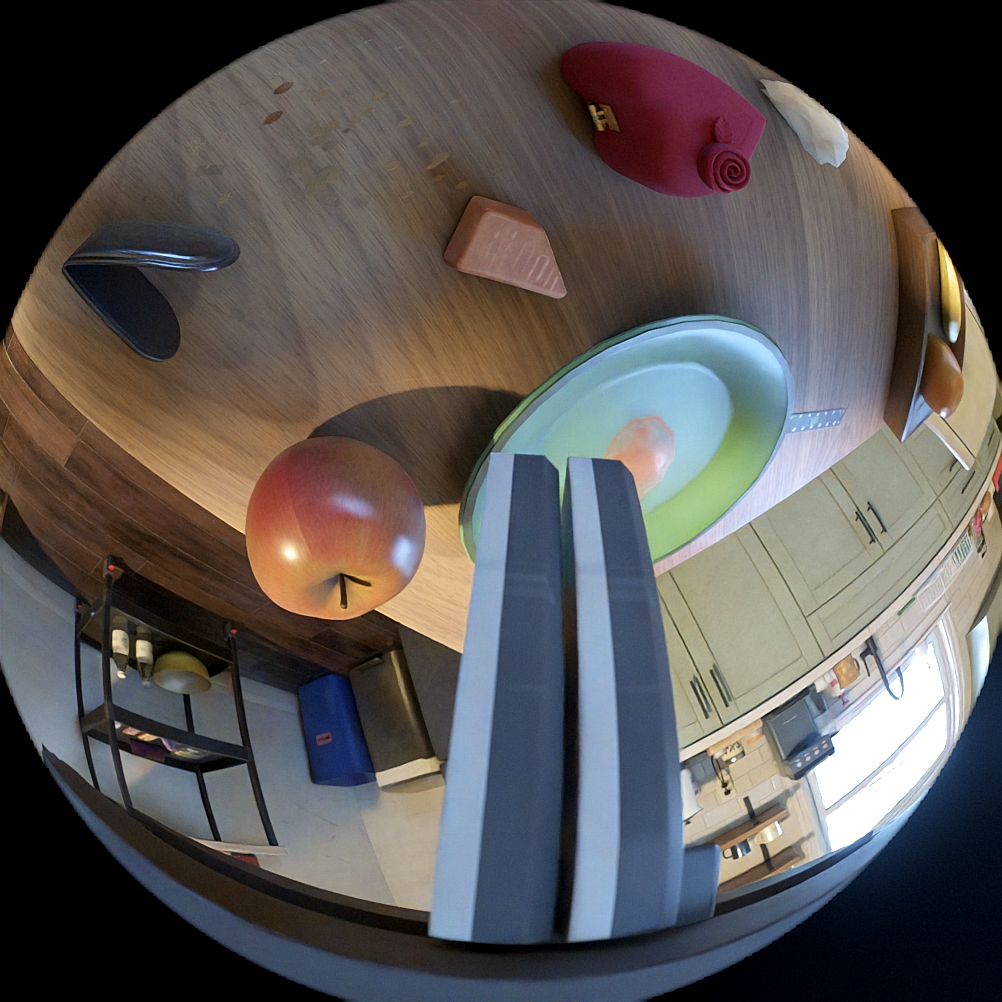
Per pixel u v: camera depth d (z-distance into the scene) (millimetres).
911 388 276
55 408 726
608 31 81
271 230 123
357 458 165
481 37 83
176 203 97
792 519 1399
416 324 171
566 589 61
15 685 589
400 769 1792
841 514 1321
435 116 109
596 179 141
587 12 69
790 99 81
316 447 165
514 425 193
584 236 160
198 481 187
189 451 174
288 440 190
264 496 155
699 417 255
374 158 116
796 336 233
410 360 182
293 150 103
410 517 170
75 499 942
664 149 103
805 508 1392
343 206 126
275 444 189
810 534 1349
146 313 108
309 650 1927
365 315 161
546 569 52
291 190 114
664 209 156
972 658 1051
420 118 108
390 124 107
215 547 1298
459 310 172
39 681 795
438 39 81
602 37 85
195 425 167
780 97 87
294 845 1551
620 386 220
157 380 144
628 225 160
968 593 1267
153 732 963
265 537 152
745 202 157
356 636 1945
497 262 148
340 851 1766
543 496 61
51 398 699
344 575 173
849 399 306
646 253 172
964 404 427
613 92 91
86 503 972
